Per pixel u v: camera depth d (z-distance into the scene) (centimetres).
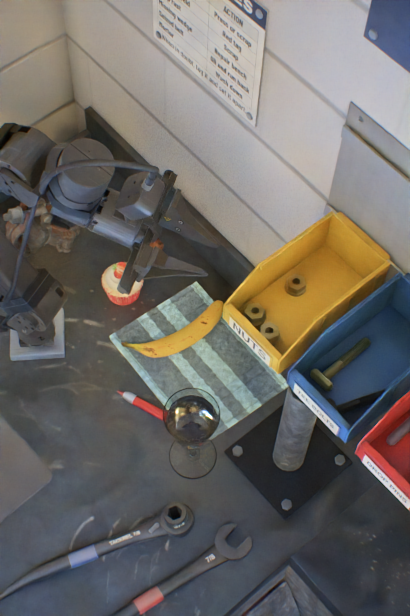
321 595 140.1
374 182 115.5
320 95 114.5
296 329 124.2
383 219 118.5
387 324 124.7
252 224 148.0
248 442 149.3
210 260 165.2
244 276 157.8
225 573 139.8
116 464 147.7
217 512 144.4
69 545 141.3
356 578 140.0
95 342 158.3
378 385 120.4
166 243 168.5
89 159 105.6
